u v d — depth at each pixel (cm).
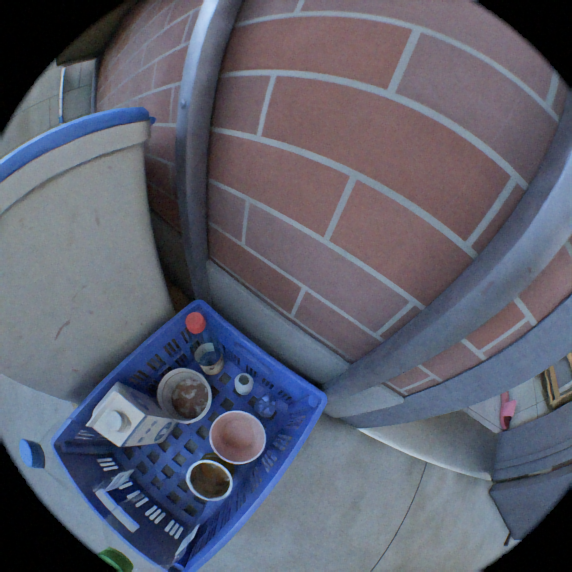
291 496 26.0
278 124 12.5
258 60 8.8
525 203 5.4
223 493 17.9
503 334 11.0
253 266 25.1
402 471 32.8
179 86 13.0
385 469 33.2
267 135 13.6
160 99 15.4
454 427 43.1
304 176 14.5
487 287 8.2
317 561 12.6
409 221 12.1
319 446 35.9
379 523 21.3
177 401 32.7
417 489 28.6
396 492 28.2
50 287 8.5
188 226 22.6
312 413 25.5
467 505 19.8
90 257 12.6
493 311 8.5
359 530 20.0
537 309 7.9
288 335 27.9
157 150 22.6
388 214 12.7
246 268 26.3
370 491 28.6
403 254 13.8
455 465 32.7
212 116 14.5
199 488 17.7
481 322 9.3
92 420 10.2
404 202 11.6
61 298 10.3
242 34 6.8
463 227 9.9
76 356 13.9
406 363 15.3
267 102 11.5
